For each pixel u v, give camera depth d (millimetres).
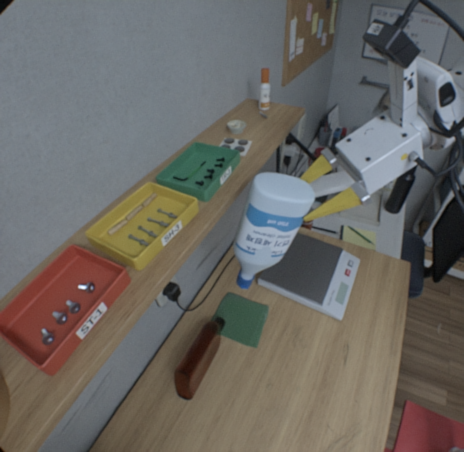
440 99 281
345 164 372
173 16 418
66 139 332
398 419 1257
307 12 934
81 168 367
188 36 466
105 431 570
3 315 269
